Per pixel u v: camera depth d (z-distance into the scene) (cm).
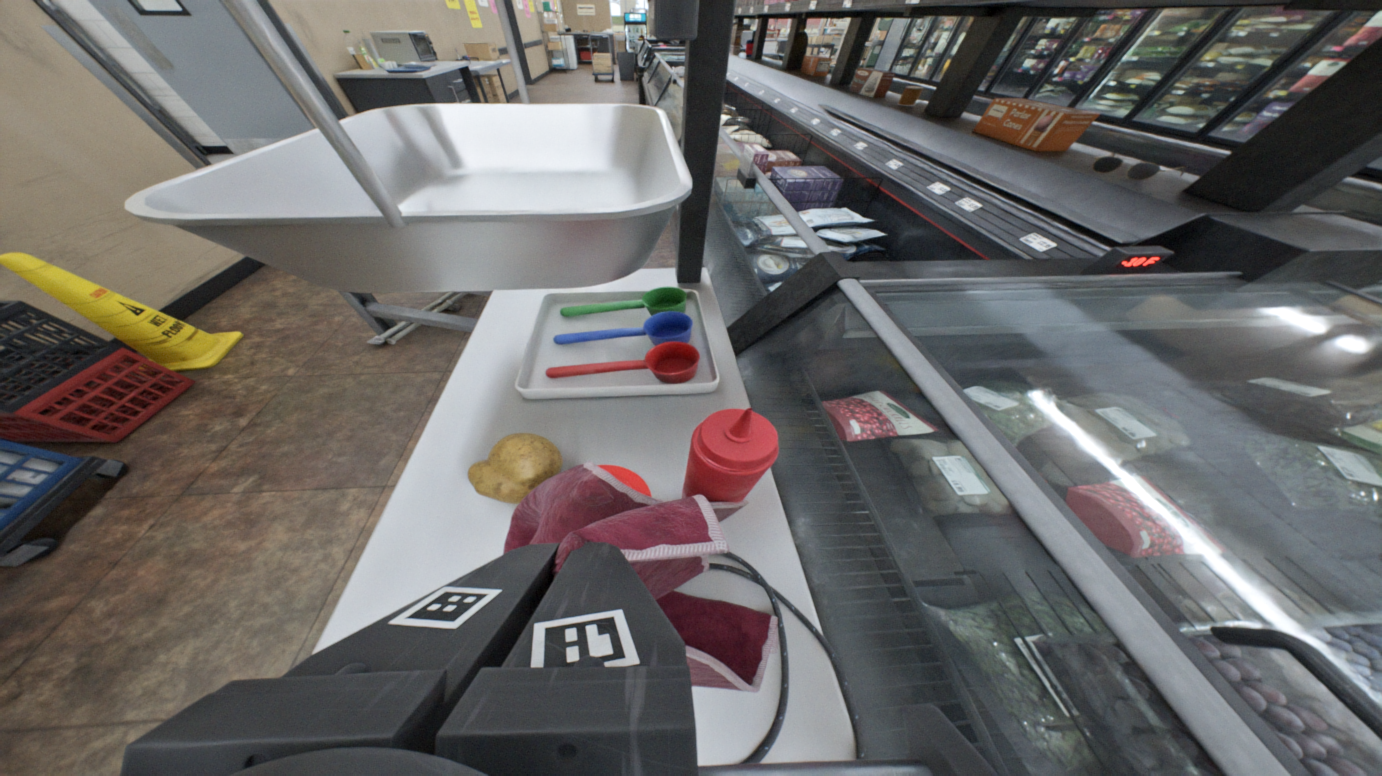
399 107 36.9
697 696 24.5
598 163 42.3
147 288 170.3
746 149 105.6
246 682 6.0
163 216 16.4
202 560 102.2
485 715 5.2
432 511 33.6
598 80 918.7
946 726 5.4
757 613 27.2
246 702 5.5
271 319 183.8
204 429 134.6
